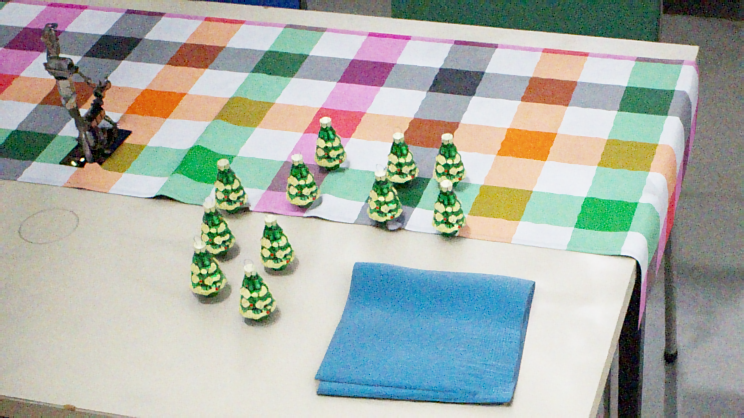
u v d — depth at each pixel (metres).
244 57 1.675
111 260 1.383
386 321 1.285
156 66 1.668
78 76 1.658
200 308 1.321
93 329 1.304
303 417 1.203
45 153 1.534
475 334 1.265
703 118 2.906
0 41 1.731
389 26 1.720
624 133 1.516
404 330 1.276
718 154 2.804
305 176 1.406
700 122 2.895
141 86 1.634
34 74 1.666
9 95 1.631
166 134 1.552
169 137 1.547
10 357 1.279
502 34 1.693
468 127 1.536
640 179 1.448
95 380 1.250
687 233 2.611
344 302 1.318
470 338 1.261
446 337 1.266
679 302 2.460
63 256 1.392
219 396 1.227
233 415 1.208
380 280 1.306
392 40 1.692
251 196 1.453
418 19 2.001
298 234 1.403
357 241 1.390
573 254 1.359
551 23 1.944
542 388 1.218
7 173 1.507
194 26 1.739
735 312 2.434
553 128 1.529
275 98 1.601
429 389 1.211
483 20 1.972
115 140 1.546
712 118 2.905
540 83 1.602
